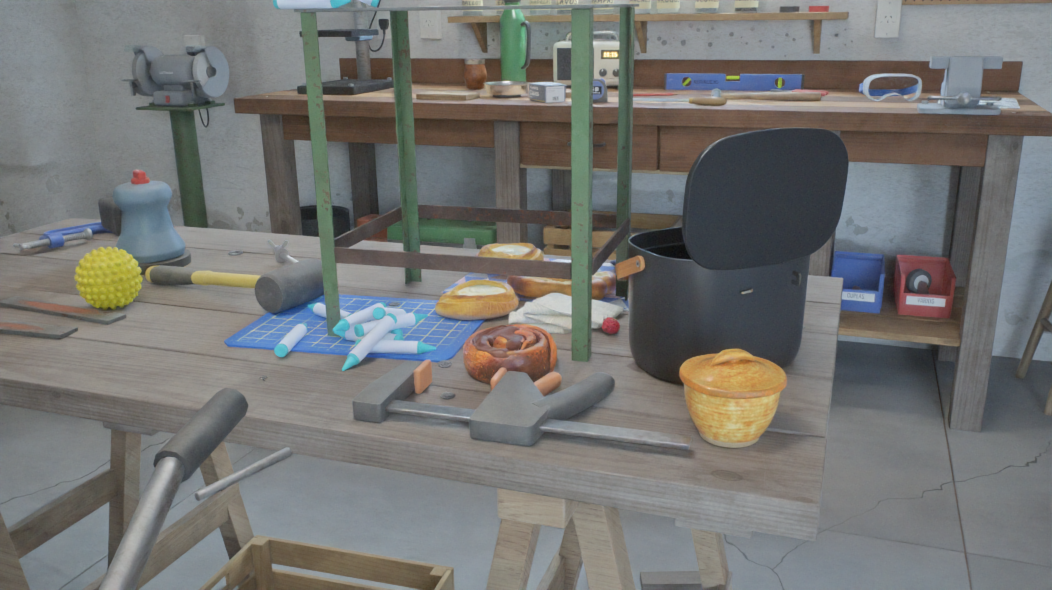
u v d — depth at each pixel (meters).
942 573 1.941
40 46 3.830
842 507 2.199
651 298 0.995
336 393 1.002
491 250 1.452
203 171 4.005
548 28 3.310
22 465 2.464
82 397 1.023
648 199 3.367
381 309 1.142
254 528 2.148
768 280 0.985
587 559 0.977
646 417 0.933
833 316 1.223
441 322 1.213
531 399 0.919
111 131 4.111
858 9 2.952
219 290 1.376
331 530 2.135
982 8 2.835
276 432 0.942
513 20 3.034
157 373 1.065
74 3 3.974
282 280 1.235
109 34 3.963
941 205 3.037
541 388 0.957
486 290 1.263
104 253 1.274
